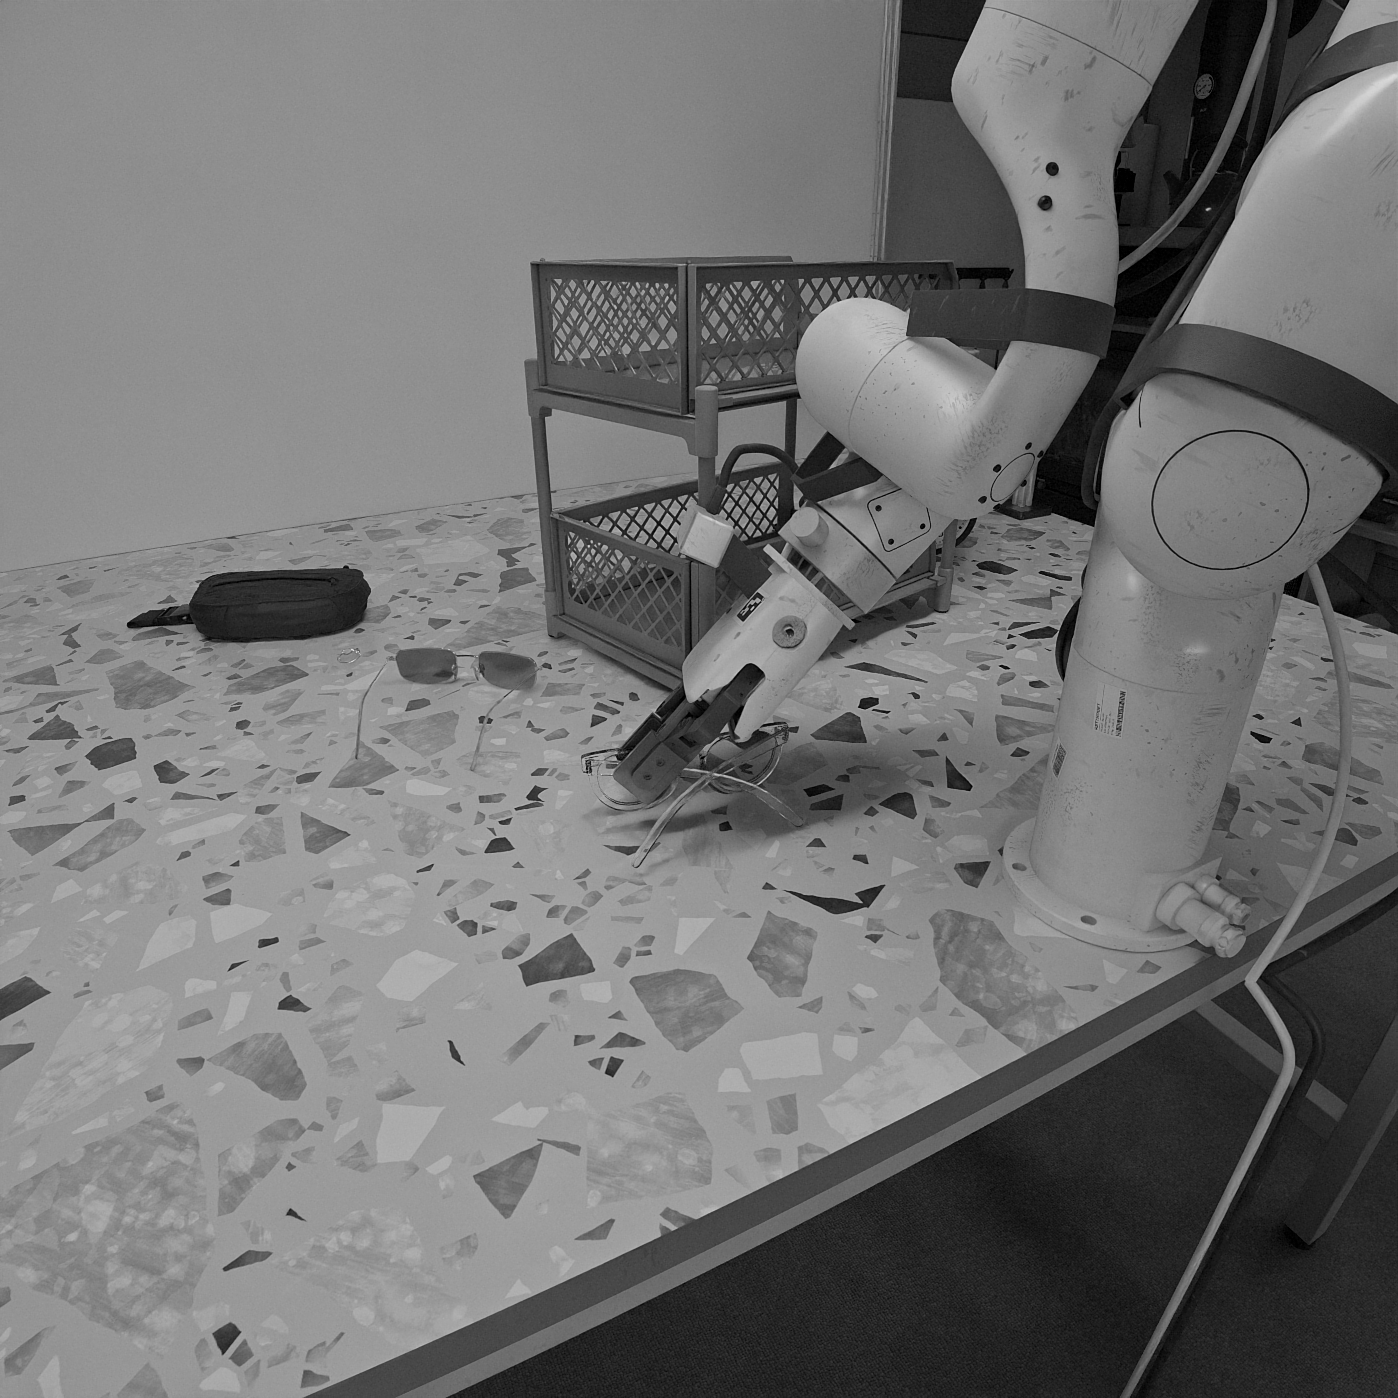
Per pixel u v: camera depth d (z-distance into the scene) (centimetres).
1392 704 74.7
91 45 91.1
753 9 120.6
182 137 98.5
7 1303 32.2
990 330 40.3
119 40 92.1
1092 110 36.8
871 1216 113.6
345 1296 33.1
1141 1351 97.6
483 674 78.3
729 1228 37.5
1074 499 266.3
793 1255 109.2
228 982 47.7
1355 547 251.5
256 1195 36.7
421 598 97.8
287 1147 38.8
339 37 101.2
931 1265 107.7
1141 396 34.1
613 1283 35.4
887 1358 98.2
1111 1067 133.6
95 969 48.3
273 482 118.7
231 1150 38.6
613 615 80.0
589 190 121.4
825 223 138.9
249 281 107.8
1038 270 38.1
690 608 71.3
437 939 50.8
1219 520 33.2
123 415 107.4
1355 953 153.2
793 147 131.5
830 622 53.2
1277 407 30.8
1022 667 81.5
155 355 106.4
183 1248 34.6
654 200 125.8
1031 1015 45.4
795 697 76.6
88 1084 41.5
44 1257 33.9
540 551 111.5
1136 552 35.8
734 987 47.5
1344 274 28.4
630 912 52.8
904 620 91.3
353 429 120.5
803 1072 42.6
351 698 77.1
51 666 83.4
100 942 50.3
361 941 50.6
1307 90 33.4
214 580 91.3
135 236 100.4
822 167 134.8
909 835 59.2
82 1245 34.5
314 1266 34.1
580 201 121.4
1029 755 68.0
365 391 119.2
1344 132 27.3
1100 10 34.5
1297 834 58.6
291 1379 30.4
